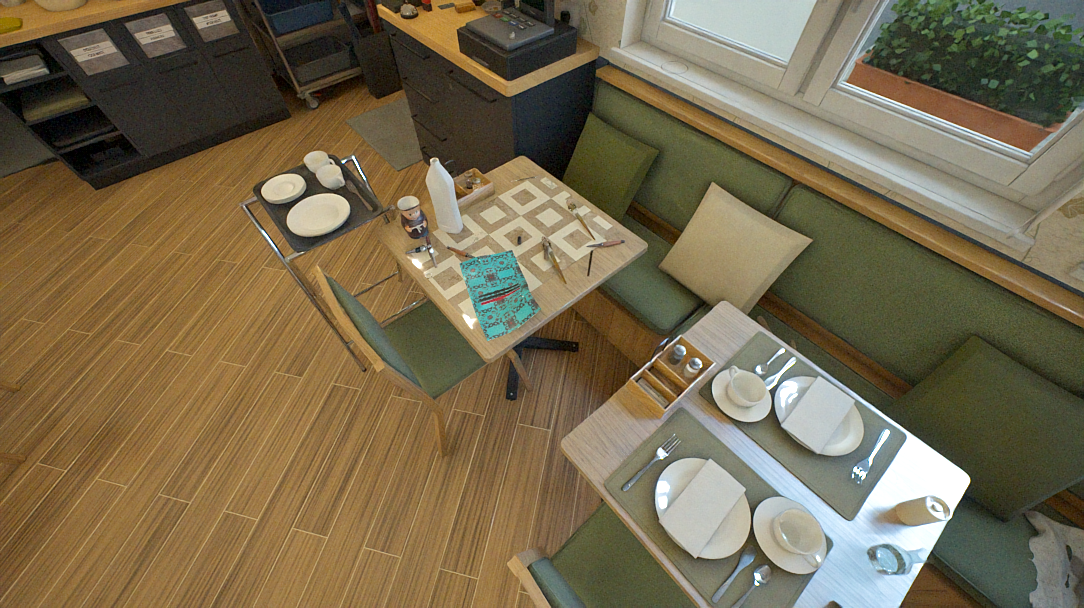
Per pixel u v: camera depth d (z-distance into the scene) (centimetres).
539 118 178.8
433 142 246.5
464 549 156.3
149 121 273.9
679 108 154.7
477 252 141.3
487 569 152.5
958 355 116.9
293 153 303.0
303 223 141.5
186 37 260.3
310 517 163.5
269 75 300.3
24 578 153.3
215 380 198.6
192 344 210.4
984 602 109.7
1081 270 98.3
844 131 131.4
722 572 87.4
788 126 133.5
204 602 148.2
